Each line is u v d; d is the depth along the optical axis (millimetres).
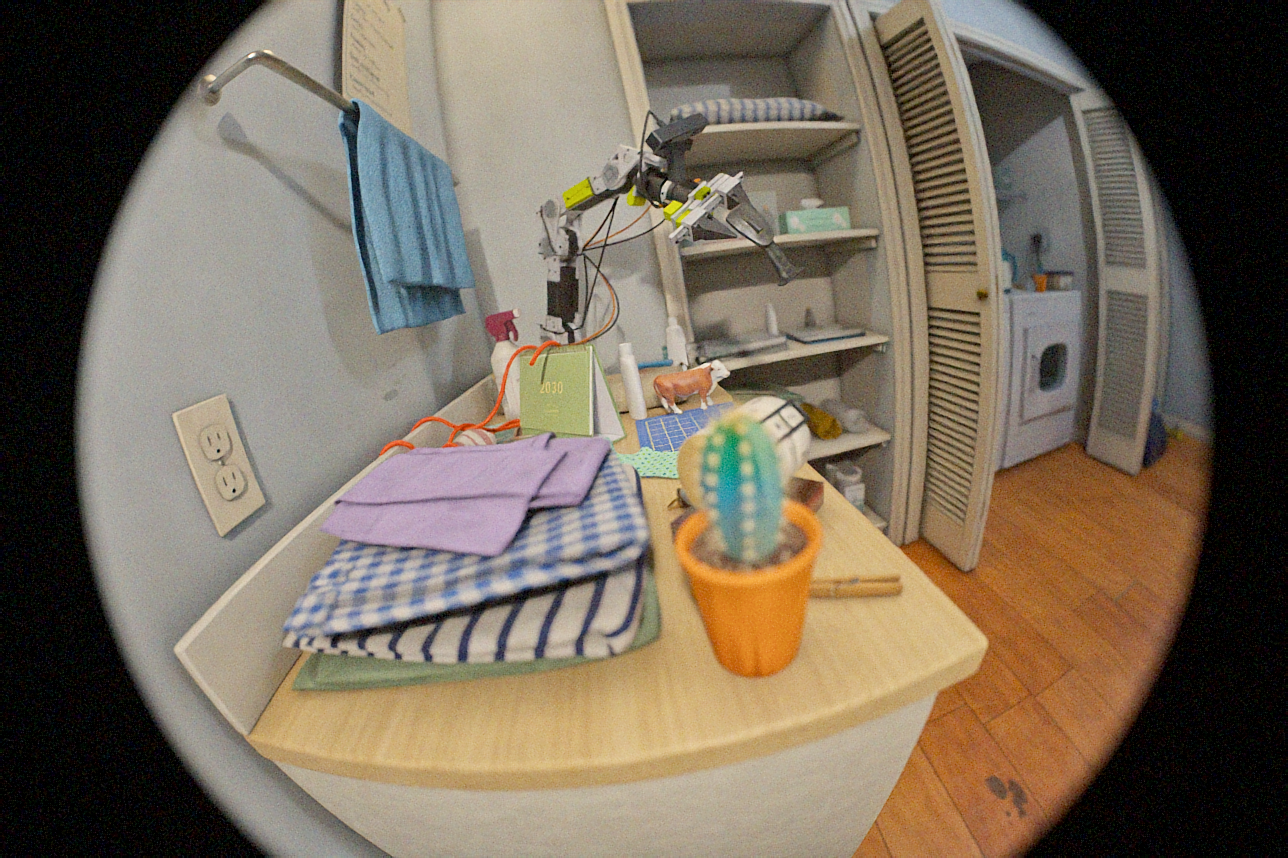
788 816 247
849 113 1099
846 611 258
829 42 1012
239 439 296
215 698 170
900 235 1162
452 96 954
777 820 247
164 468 205
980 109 1788
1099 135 998
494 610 267
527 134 1018
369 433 542
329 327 474
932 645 209
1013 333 1547
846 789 241
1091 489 1389
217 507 255
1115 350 1341
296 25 306
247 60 186
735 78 1324
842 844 303
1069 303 1519
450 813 216
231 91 235
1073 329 1527
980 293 975
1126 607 780
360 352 546
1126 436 1344
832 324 1528
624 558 250
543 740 206
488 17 874
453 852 247
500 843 236
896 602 252
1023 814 455
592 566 248
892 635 227
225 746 173
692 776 207
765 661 218
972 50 976
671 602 308
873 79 998
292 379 392
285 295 386
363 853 247
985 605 1108
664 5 916
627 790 208
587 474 319
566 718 221
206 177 237
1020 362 1594
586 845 239
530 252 1127
